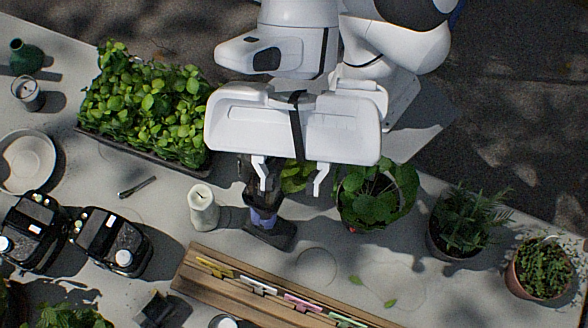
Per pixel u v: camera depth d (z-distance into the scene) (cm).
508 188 97.0
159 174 115.7
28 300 106.1
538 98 206.3
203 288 107.0
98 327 87.7
